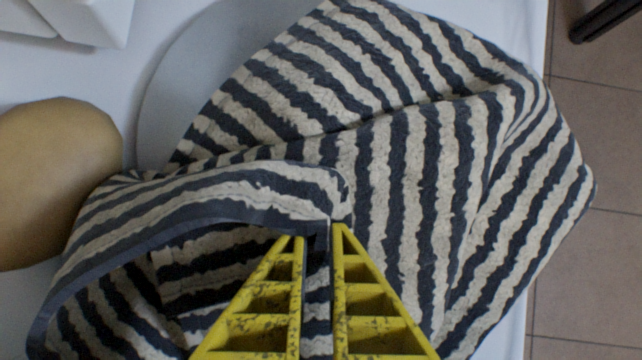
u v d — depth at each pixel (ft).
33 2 0.632
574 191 0.779
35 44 0.799
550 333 3.891
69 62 0.801
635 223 4.098
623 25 4.323
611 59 4.266
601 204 4.083
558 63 4.201
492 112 0.650
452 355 0.770
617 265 4.031
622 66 4.271
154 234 0.481
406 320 0.467
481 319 0.770
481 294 0.769
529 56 0.901
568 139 0.766
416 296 0.699
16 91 0.786
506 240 0.767
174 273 0.625
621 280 4.019
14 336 0.740
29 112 0.646
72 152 0.639
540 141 0.757
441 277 0.701
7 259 0.624
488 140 0.653
